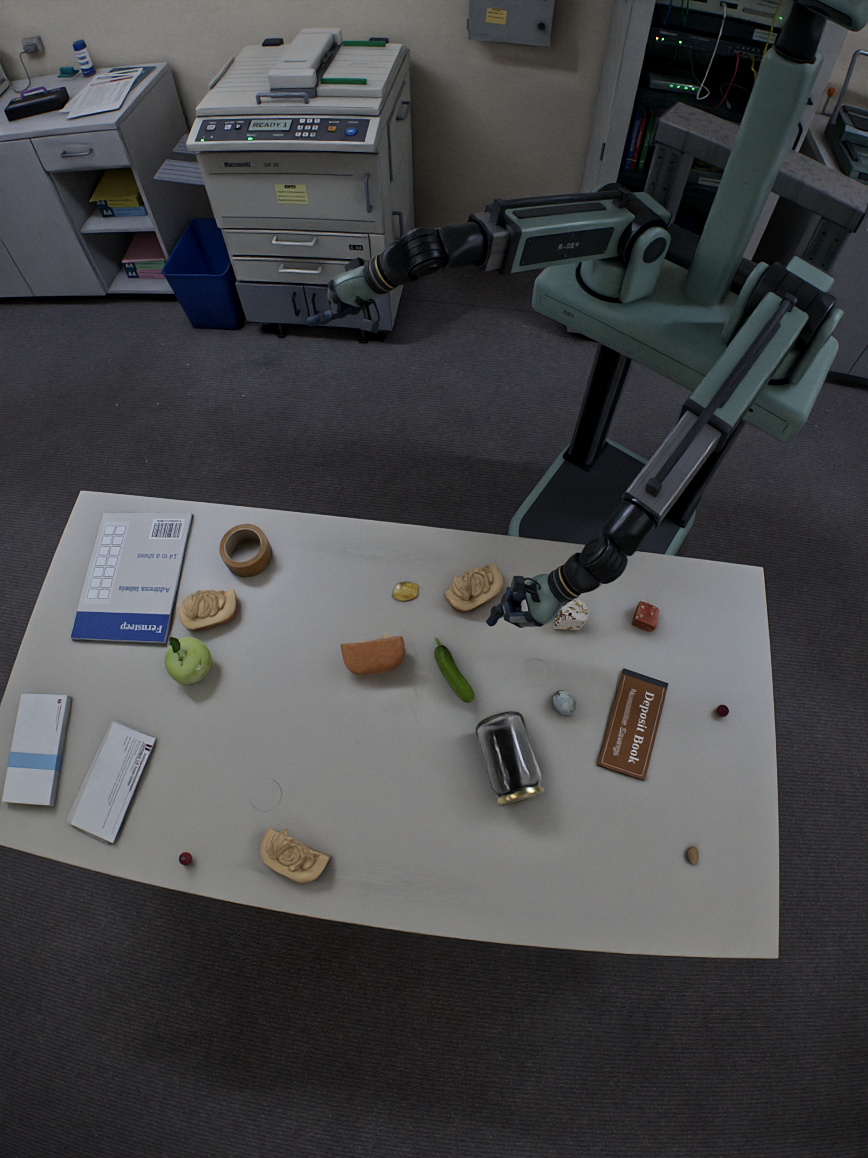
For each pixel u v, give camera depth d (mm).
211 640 1277
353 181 1923
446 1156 1444
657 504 998
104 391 2504
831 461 2414
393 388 2510
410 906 1076
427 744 1199
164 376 2536
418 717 1221
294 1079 1522
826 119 2005
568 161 2427
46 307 2737
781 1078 1516
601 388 1730
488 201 2650
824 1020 1580
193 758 1176
